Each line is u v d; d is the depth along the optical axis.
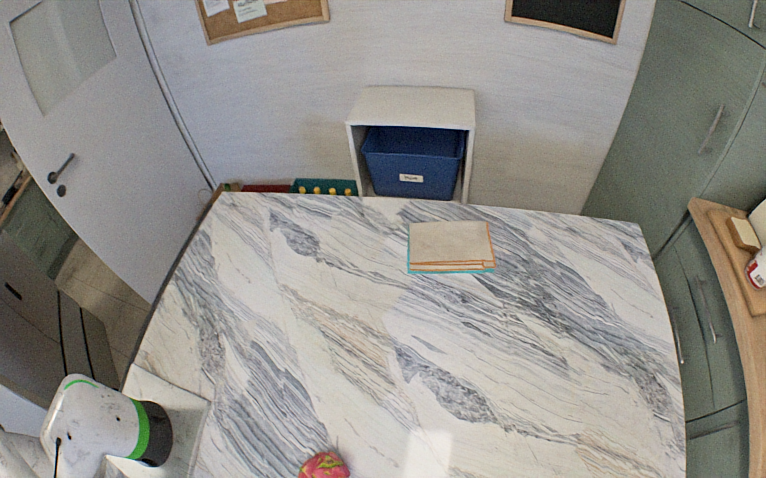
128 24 0.816
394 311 0.625
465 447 0.451
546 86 1.054
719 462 0.308
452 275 0.671
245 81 1.205
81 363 0.883
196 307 0.638
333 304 0.640
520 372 0.528
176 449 0.412
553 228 0.739
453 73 1.095
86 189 0.846
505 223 0.756
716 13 0.351
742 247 0.457
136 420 0.355
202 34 0.996
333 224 0.779
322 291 0.660
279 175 1.677
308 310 0.632
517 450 0.437
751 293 0.384
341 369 0.552
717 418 0.385
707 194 0.599
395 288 0.658
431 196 1.269
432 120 0.970
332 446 0.460
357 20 0.964
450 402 0.505
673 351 0.499
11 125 0.370
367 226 0.770
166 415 0.449
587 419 0.452
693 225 0.632
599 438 0.423
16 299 0.561
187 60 1.099
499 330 0.585
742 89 0.359
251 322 0.615
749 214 0.531
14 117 0.374
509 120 1.216
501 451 0.440
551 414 0.470
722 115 0.462
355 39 1.028
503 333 0.581
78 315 1.099
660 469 0.346
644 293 0.601
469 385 0.522
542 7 0.796
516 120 1.209
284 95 1.260
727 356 0.421
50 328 0.760
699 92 0.540
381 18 0.950
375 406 0.506
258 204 0.845
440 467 0.431
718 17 0.350
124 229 1.106
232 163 1.640
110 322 1.393
